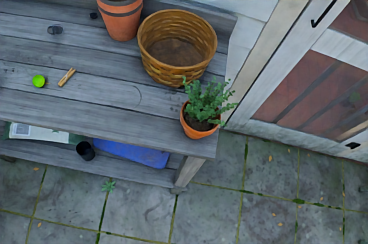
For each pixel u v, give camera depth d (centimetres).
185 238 142.8
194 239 143.5
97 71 72.1
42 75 68.5
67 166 116.7
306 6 69.9
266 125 150.2
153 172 123.7
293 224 157.0
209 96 58.0
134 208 142.2
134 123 69.6
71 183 139.2
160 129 70.5
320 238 157.7
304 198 163.4
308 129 147.3
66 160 117.4
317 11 69.7
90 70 71.8
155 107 72.1
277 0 70.3
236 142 165.2
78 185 139.7
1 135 114.7
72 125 66.2
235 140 165.4
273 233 152.9
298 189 164.6
